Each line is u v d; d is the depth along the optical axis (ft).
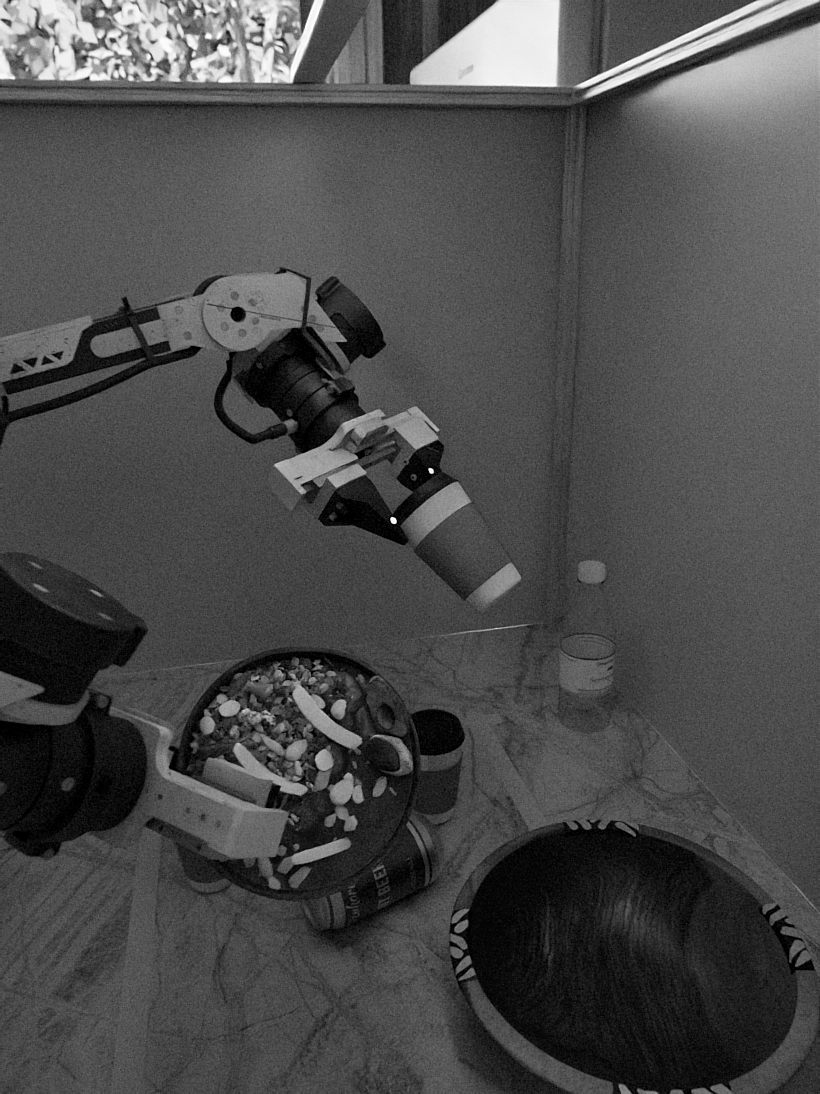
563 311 3.430
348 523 2.068
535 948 2.080
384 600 3.796
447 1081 1.833
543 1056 1.610
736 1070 1.687
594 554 3.524
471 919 1.960
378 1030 1.957
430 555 2.052
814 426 2.085
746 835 2.564
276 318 2.074
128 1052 1.917
